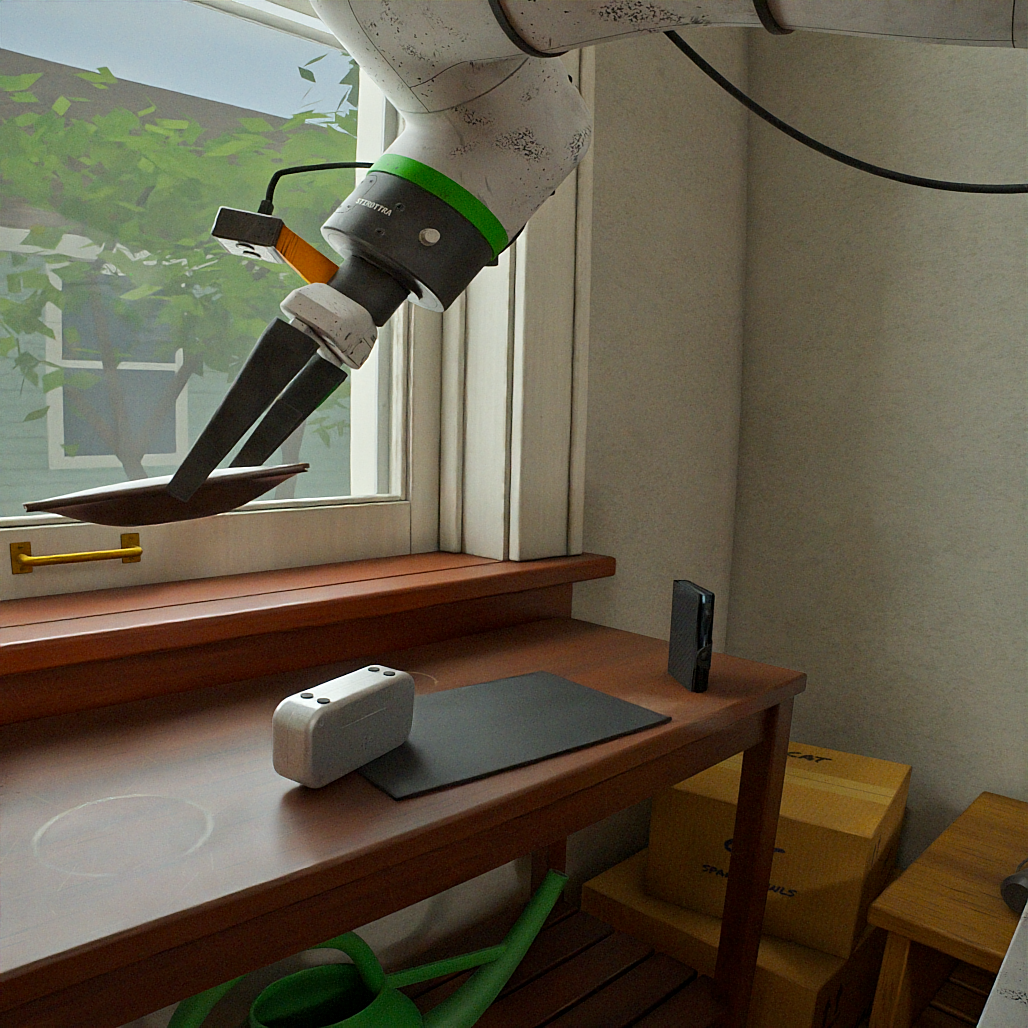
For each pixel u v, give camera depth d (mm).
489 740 571
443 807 471
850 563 1128
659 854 1002
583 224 912
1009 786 985
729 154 1137
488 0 345
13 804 441
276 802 468
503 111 449
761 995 867
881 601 1099
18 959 306
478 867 496
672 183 1055
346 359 533
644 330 1052
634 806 1188
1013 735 979
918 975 771
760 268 1179
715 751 673
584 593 1040
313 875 396
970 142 939
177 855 400
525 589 882
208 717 603
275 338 441
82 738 547
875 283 1056
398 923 899
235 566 823
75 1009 328
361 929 862
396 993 631
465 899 969
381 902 445
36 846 397
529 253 873
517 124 460
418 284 493
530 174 486
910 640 1073
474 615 892
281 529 854
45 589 695
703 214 1110
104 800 455
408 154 470
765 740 735
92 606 658
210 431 463
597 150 949
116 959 328
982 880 771
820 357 1128
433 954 877
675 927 949
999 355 952
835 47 1045
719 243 1144
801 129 1100
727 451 1223
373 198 471
